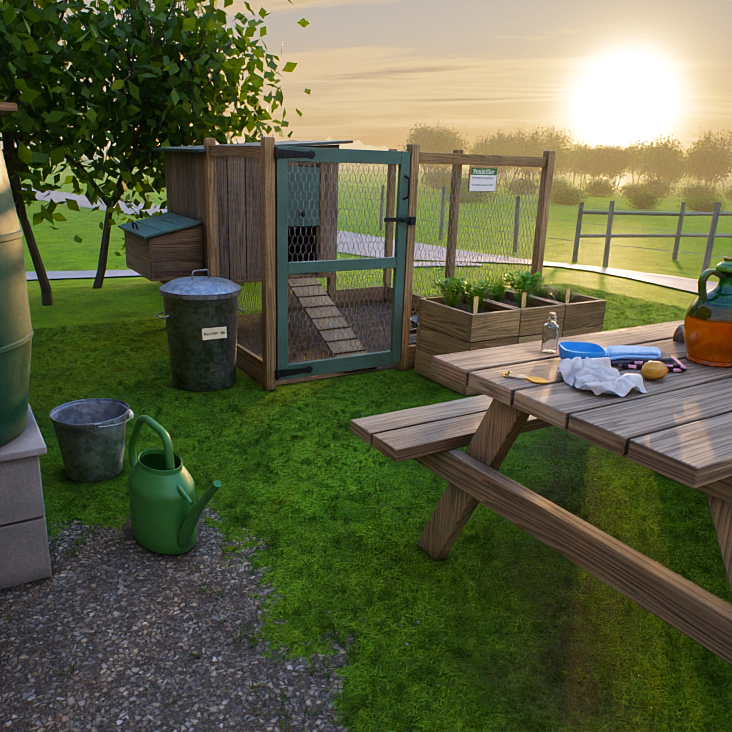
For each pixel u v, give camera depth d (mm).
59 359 4091
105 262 6921
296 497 2537
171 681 1636
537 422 2145
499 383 1491
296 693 1613
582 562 1577
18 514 1917
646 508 2548
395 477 2725
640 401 1408
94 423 2502
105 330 4782
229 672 1671
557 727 1542
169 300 3505
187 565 2097
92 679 1634
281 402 3508
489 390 1513
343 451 2949
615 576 1500
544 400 1394
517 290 4060
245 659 1716
